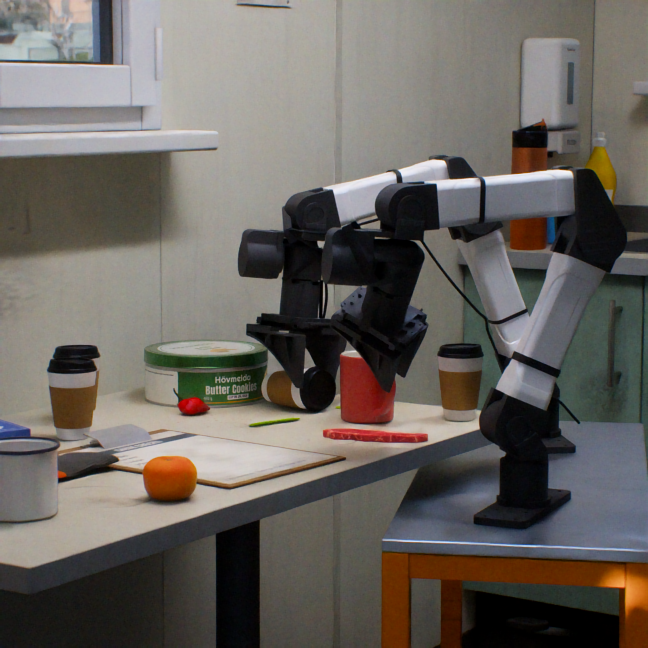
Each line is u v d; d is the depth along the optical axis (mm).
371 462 2374
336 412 2735
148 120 2920
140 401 2825
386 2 3485
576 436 2941
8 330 2702
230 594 2351
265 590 3293
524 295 3726
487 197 2338
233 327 3157
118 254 2894
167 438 2504
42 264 2752
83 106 2763
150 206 2950
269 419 2676
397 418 2688
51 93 2700
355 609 3548
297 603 3381
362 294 2414
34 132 2709
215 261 3102
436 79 3657
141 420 2665
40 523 2042
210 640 3168
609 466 2711
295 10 3243
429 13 3617
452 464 2719
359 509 3535
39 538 1974
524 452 2373
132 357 2940
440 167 2768
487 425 2398
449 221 2321
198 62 3027
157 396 2794
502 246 2817
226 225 3120
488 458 2764
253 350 2823
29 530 2010
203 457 2377
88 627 2900
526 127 3717
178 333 3033
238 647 2359
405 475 3668
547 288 2392
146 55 2871
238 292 3162
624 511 2426
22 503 2040
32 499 2044
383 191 2348
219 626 2367
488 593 3923
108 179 2862
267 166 3206
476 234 2796
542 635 3862
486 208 2339
